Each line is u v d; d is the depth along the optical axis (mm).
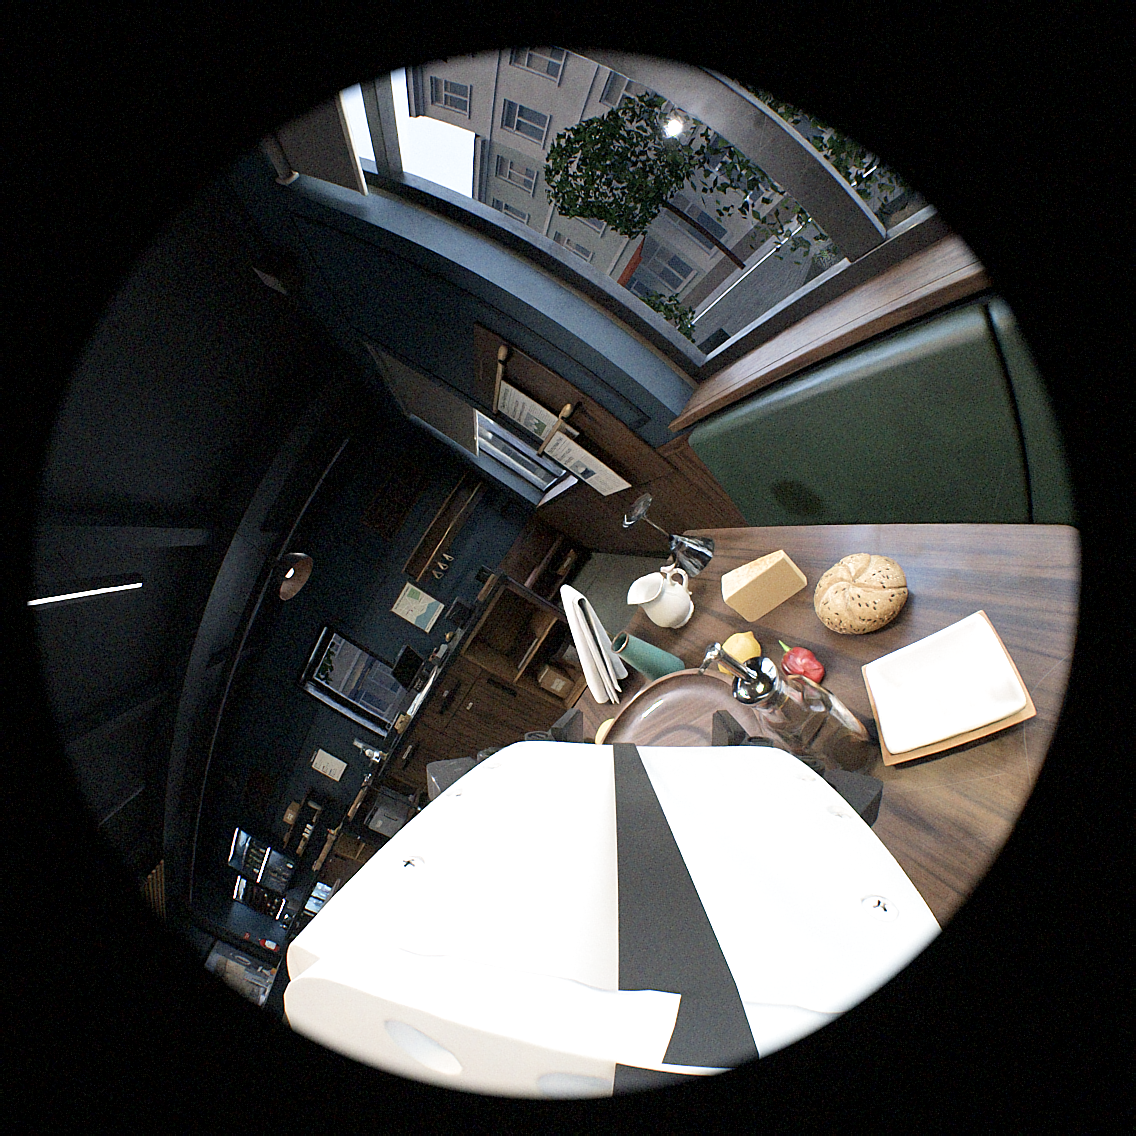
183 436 1154
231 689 3004
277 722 3335
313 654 3465
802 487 606
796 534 431
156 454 1025
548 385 1068
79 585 608
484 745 1868
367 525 3444
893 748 160
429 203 604
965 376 199
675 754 84
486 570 2115
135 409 775
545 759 85
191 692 1829
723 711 144
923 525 244
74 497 615
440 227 644
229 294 899
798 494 631
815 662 289
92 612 880
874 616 239
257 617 3063
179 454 1186
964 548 191
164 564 1404
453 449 3004
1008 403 166
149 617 1388
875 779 66
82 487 644
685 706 393
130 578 907
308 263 887
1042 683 89
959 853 90
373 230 623
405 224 618
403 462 3478
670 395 846
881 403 333
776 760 71
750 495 771
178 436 1119
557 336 812
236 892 3114
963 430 244
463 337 1049
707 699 368
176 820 1829
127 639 1210
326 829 3568
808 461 542
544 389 1108
